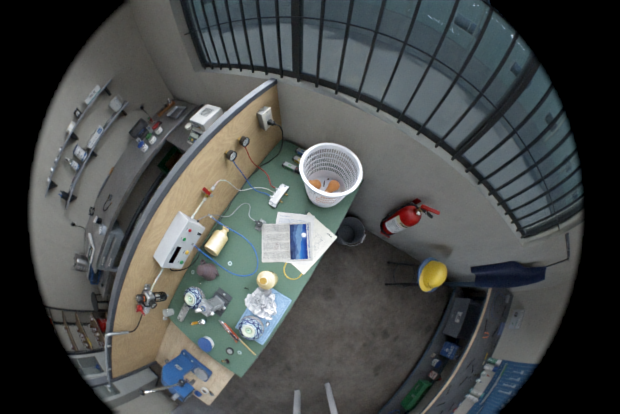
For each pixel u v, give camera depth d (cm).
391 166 84.9
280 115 96.6
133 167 101.8
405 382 106.2
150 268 54.9
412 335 140.4
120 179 98.0
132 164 103.0
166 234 58.4
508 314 64.1
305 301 156.3
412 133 62.7
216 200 85.8
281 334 143.9
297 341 141.8
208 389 62.7
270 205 97.7
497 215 53.5
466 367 54.5
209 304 63.7
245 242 90.4
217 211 91.6
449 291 155.8
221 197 88.9
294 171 104.2
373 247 175.2
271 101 80.1
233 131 69.7
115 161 103.3
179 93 121.8
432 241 119.7
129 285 42.7
